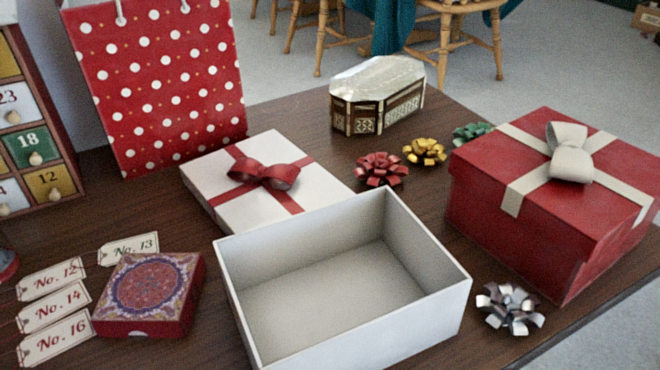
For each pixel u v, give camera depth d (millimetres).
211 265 535
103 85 573
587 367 1198
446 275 439
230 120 702
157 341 457
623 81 2480
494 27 2362
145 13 555
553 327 462
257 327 464
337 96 717
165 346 453
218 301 494
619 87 2426
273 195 586
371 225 535
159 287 476
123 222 595
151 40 576
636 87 2423
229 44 635
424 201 617
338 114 735
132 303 460
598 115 2203
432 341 442
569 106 2276
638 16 3047
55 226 591
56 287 512
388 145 725
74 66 676
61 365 438
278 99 850
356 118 723
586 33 3034
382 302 486
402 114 772
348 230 522
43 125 564
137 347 452
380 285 504
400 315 384
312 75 2600
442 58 2270
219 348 450
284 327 464
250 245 468
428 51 2438
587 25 3149
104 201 629
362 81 738
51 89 678
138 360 441
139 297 466
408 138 739
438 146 676
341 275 516
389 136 745
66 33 607
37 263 542
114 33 548
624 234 477
